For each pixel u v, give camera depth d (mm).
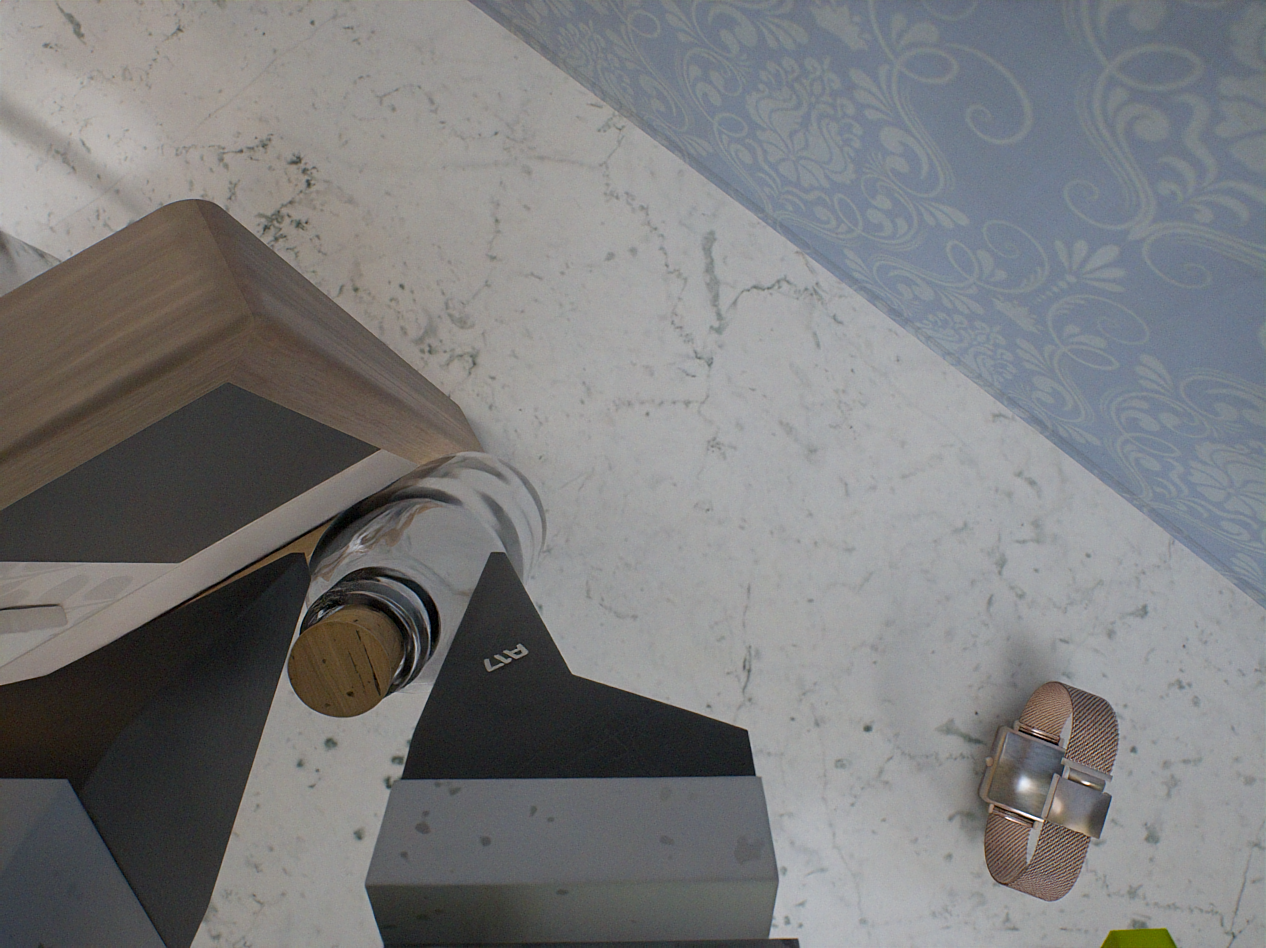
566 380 309
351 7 329
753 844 73
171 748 97
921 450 304
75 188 321
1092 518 300
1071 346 242
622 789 78
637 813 76
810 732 291
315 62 326
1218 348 198
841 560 299
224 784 109
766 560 299
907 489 302
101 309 124
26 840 72
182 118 324
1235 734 289
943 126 201
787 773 289
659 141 319
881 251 273
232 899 286
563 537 301
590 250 315
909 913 283
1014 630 295
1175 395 227
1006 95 178
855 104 217
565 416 307
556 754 85
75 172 322
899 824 287
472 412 307
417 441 228
